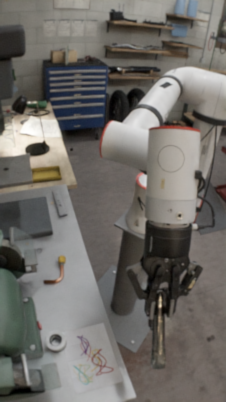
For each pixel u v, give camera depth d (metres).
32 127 1.688
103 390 0.544
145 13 2.737
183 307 1.622
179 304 1.639
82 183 2.577
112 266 1.835
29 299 0.664
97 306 0.730
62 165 1.406
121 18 2.526
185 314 1.582
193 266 0.411
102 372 0.580
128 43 2.962
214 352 1.376
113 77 2.922
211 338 1.449
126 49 2.725
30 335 0.585
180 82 0.672
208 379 1.245
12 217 0.938
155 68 3.090
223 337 1.453
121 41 2.920
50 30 2.579
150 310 0.410
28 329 0.597
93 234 2.073
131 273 0.387
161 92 0.593
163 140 0.342
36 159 1.437
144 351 1.381
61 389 0.537
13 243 0.598
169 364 1.321
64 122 2.943
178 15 2.574
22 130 1.650
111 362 0.603
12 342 0.455
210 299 1.674
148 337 1.451
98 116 3.002
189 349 1.394
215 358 1.345
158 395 1.178
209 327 1.509
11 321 0.479
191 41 3.147
